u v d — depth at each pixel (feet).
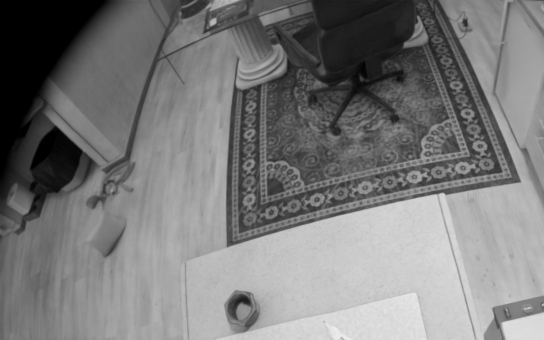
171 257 6.697
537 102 5.465
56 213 7.138
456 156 7.035
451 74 7.549
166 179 7.131
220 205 6.918
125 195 7.099
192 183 7.069
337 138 7.171
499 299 6.444
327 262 1.999
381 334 1.904
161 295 6.526
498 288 6.485
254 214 6.828
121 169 7.293
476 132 7.166
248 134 7.278
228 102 7.569
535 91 5.445
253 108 7.453
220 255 2.020
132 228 6.885
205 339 1.914
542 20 4.282
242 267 2.001
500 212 6.790
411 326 1.911
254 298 1.937
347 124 7.248
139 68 7.336
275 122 7.324
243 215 6.830
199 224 6.839
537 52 4.856
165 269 6.644
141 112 7.728
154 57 8.018
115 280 6.621
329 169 7.006
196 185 7.052
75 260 6.772
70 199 7.206
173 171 7.171
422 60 7.666
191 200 6.973
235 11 5.041
